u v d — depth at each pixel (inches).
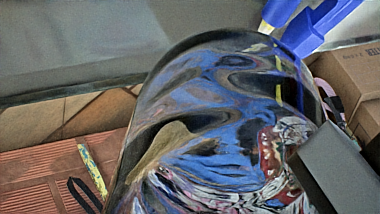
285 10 13.12
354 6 13.07
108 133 74.50
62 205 67.31
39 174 69.12
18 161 69.68
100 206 63.34
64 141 72.58
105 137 74.05
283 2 13.02
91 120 72.72
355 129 77.64
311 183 2.93
